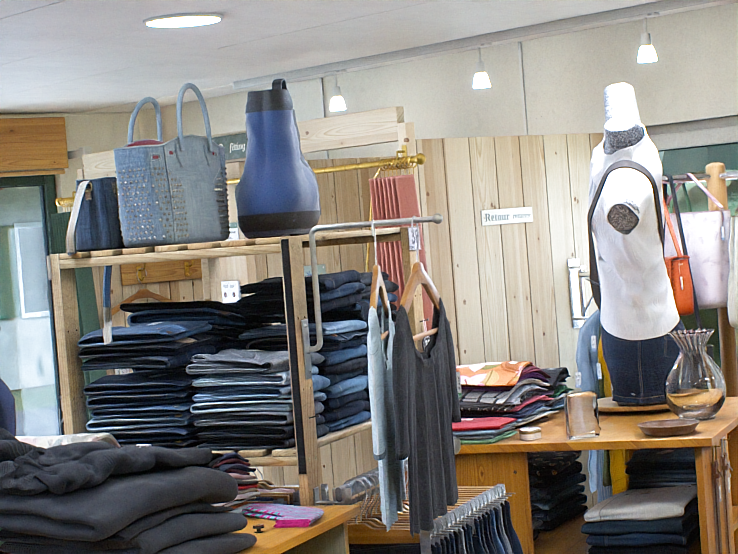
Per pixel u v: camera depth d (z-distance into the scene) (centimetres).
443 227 631.5
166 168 369.0
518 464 432.5
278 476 717.5
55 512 291.0
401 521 370.5
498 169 649.7
